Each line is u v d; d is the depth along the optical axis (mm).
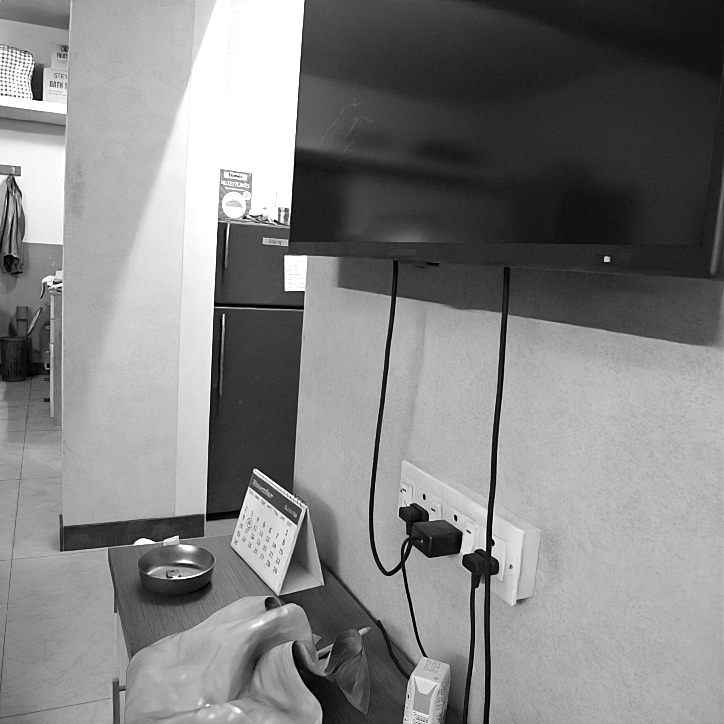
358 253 772
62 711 1559
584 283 617
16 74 4744
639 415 559
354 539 1077
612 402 586
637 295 561
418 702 689
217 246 2606
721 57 350
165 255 2403
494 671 738
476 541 716
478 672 766
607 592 589
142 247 2361
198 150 2390
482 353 763
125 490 2482
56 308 3948
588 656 608
